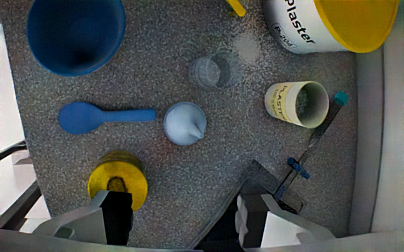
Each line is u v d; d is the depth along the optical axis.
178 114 0.281
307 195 0.419
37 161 0.288
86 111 0.291
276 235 0.082
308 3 0.232
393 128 0.349
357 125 0.424
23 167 0.854
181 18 0.303
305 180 0.409
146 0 0.287
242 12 0.299
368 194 0.414
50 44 0.242
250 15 0.326
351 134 0.423
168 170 0.339
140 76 0.305
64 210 0.310
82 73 0.225
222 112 0.343
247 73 0.342
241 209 0.097
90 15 0.264
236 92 0.343
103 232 0.084
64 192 0.306
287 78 0.360
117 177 0.271
